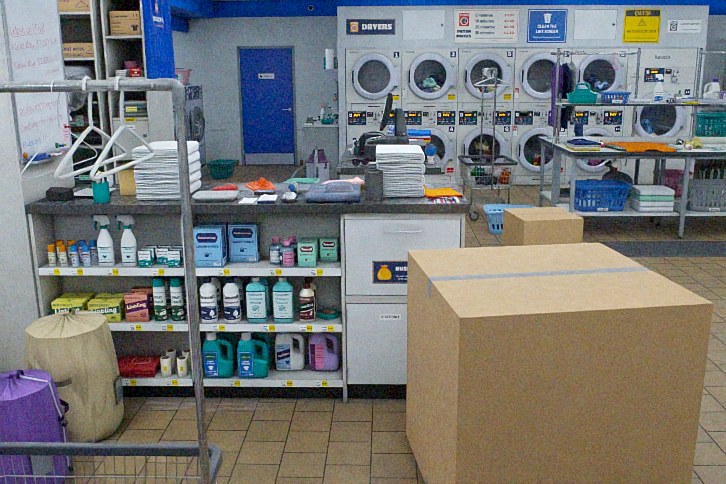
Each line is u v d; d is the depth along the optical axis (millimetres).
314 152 10327
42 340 3189
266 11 12239
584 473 2559
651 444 2569
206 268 3598
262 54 12417
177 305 3683
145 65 5359
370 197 3537
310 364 3855
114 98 5508
